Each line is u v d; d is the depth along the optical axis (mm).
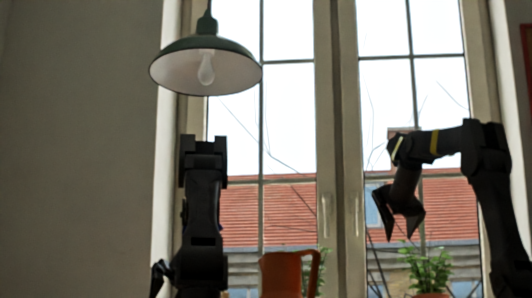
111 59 2709
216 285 1296
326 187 2748
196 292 1278
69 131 2636
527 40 2572
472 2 2927
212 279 1320
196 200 1445
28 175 2599
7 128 2664
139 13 2758
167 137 2756
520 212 2505
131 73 2684
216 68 2352
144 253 2475
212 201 1447
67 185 2574
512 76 2559
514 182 2592
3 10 2762
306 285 2533
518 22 2611
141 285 2443
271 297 1747
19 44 2768
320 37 2937
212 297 1281
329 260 2665
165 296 2626
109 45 2728
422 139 1854
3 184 2597
